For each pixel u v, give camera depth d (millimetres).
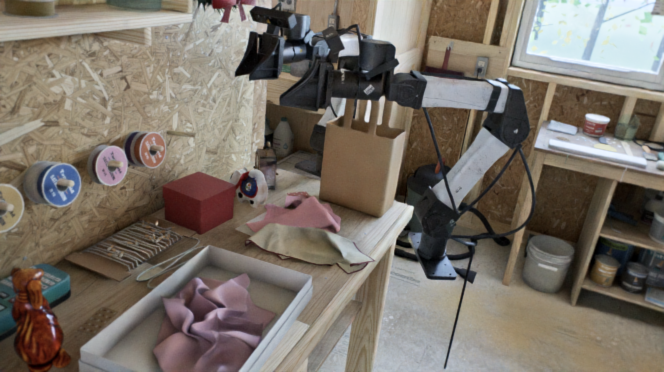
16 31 734
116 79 1120
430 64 3217
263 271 1105
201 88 1393
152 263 1140
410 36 2990
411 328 2461
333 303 1077
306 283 1041
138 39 995
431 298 2697
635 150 2677
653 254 2740
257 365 872
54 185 971
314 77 1055
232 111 1555
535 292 2852
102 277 1076
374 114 1362
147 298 960
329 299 1088
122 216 1242
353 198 1466
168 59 1250
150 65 1201
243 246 1243
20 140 952
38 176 966
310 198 1414
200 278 1097
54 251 1086
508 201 3453
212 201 1268
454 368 2248
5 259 986
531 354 2383
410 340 2383
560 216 3348
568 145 2568
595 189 3195
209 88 1425
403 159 3612
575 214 3306
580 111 3107
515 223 3336
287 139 3631
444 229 1215
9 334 896
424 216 1205
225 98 1505
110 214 1204
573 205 3294
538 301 2776
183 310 931
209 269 1135
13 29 729
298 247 1259
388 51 1062
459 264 3039
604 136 2861
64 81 1005
